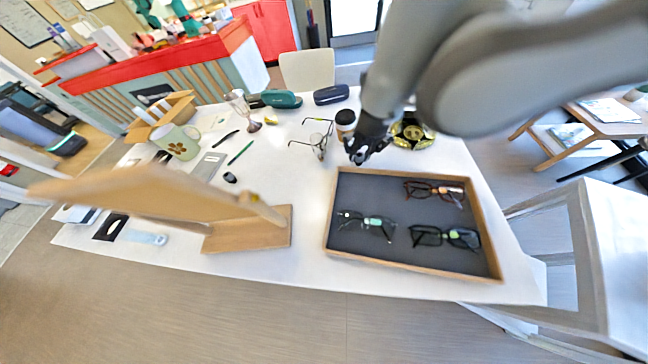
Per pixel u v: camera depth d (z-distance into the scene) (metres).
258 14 2.221
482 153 1.215
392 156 0.443
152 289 1.046
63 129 2.356
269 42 2.527
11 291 1.194
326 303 0.864
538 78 0.093
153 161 0.122
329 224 0.357
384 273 0.297
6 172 1.376
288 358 0.759
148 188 0.151
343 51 2.775
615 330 0.218
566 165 1.044
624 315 0.224
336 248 0.328
